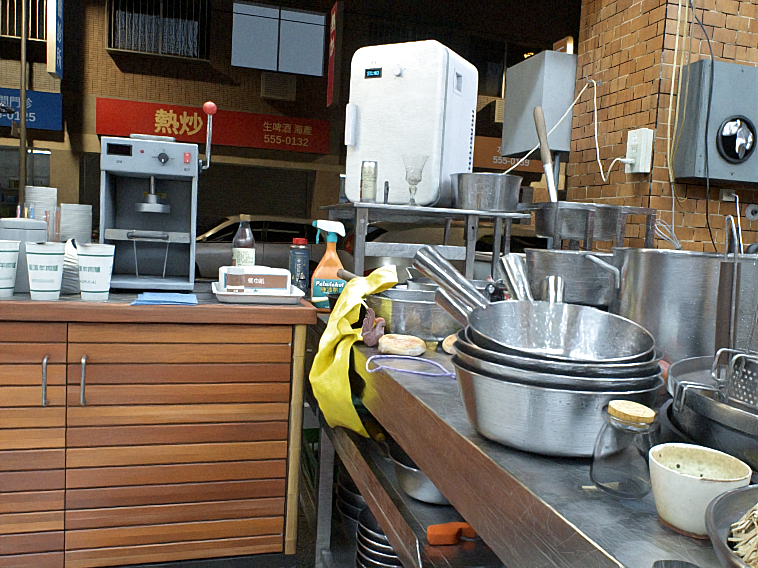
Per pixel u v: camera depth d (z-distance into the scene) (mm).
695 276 1045
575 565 556
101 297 1582
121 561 1617
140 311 1553
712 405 675
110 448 1584
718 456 594
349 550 1817
